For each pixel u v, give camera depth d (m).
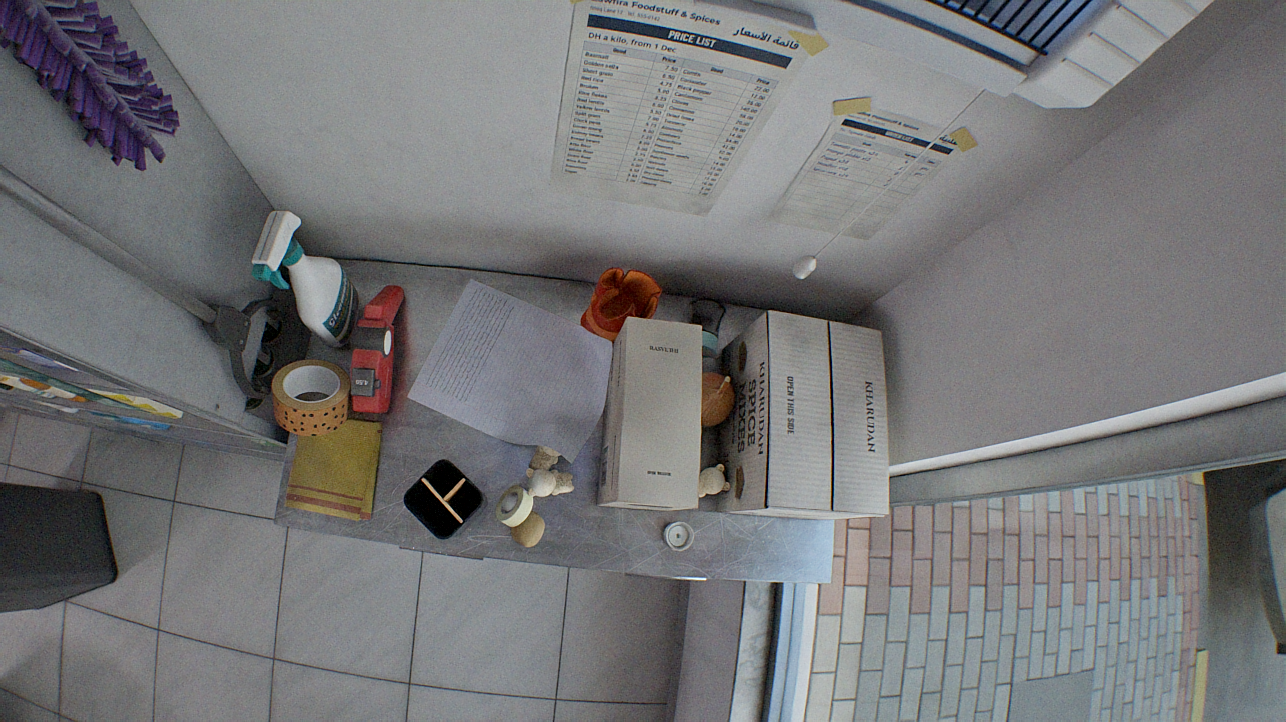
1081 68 0.178
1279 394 0.189
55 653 1.389
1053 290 0.390
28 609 1.353
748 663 1.035
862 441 0.590
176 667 1.410
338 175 0.601
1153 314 0.276
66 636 1.407
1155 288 0.273
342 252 0.807
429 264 0.824
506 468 0.744
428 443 0.750
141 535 1.506
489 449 0.749
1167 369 0.263
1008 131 0.352
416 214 0.680
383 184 0.616
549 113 0.472
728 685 1.055
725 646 1.117
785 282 0.726
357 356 0.680
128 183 0.389
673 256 0.709
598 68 0.407
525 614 1.490
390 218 0.695
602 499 0.689
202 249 0.526
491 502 0.732
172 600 1.462
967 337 0.520
